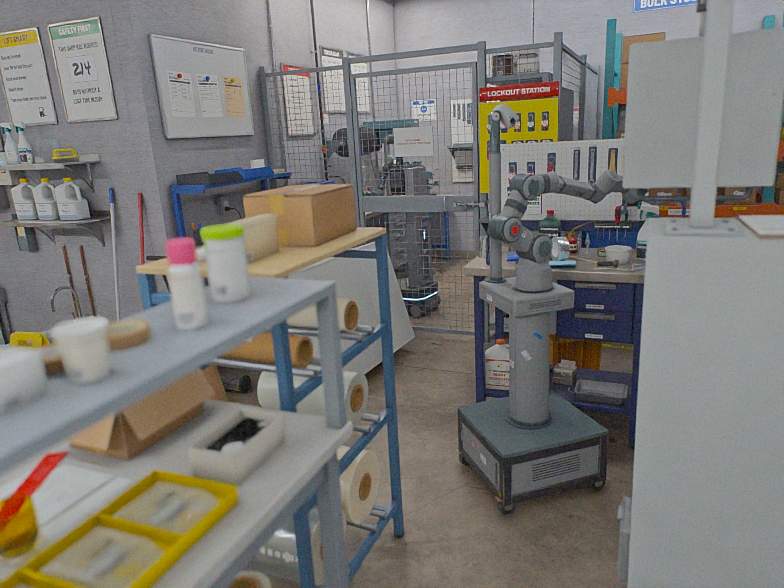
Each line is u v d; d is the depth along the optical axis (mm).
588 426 2524
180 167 3853
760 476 1474
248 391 3788
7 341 4709
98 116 3721
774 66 1592
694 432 1509
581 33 6092
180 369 896
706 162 1404
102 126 3737
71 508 1152
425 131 4142
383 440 3093
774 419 1426
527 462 2395
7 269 4493
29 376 785
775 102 1612
